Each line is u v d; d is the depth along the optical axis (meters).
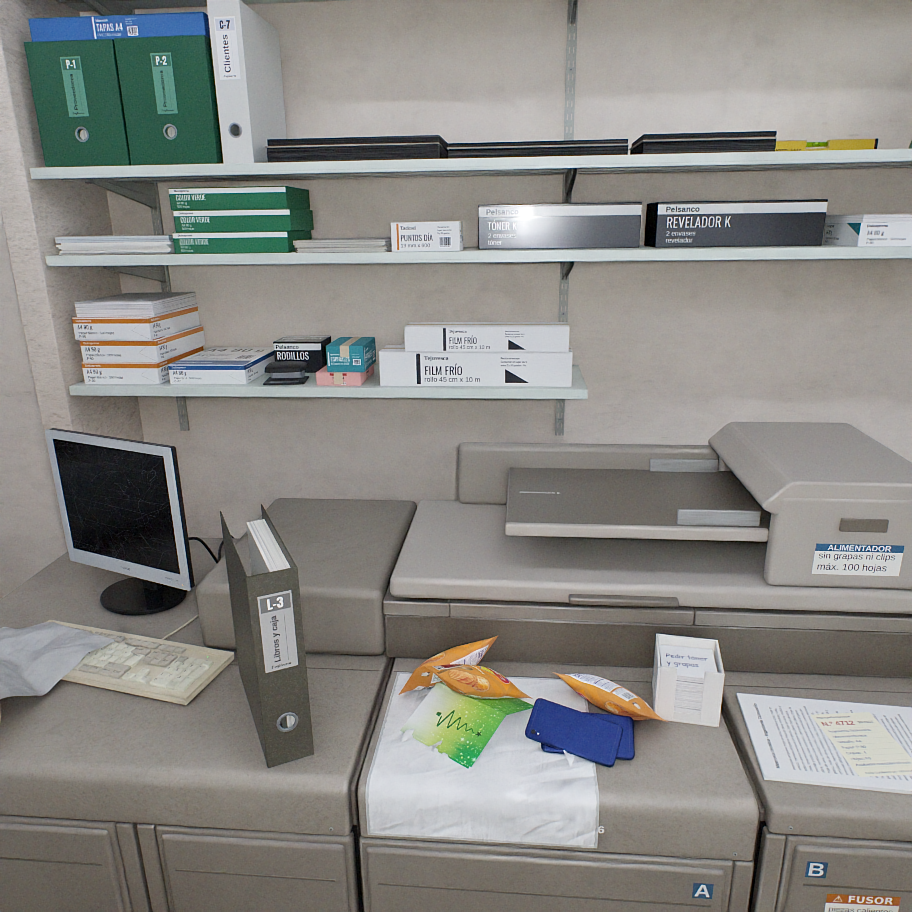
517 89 1.950
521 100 1.957
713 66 1.892
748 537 1.316
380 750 1.185
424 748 1.188
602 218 1.821
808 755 1.153
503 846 1.127
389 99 1.986
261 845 1.156
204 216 1.805
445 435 2.266
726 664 1.376
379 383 1.932
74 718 1.274
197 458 2.365
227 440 2.336
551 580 1.358
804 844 1.070
